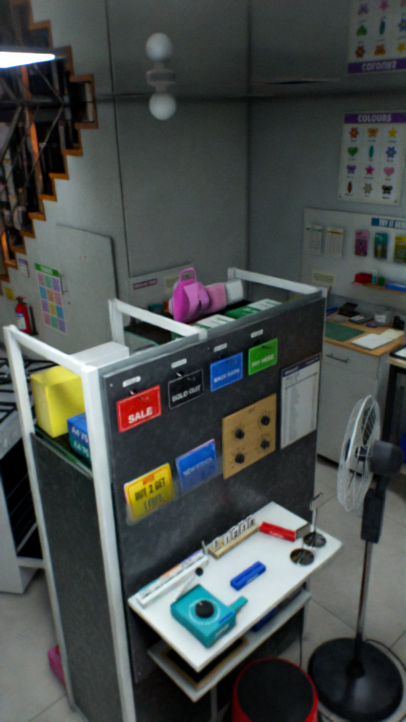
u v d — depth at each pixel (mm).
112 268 3852
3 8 480
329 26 635
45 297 4782
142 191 3623
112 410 1391
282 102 3819
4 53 765
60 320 4704
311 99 3652
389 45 846
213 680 1655
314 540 1812
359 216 3624
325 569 2933
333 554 1779
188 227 3966
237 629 1525
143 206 3660
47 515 1857
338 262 3840
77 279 4253
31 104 3765
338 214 3733
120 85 1732
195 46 786
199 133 3804
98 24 574
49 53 805
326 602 2739
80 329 4456
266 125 3970
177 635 1513
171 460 1591
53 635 2609
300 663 2435
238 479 1838
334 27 644
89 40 692
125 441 1450
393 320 3582
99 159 3626
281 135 3902
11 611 2743
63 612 2028
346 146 3557
